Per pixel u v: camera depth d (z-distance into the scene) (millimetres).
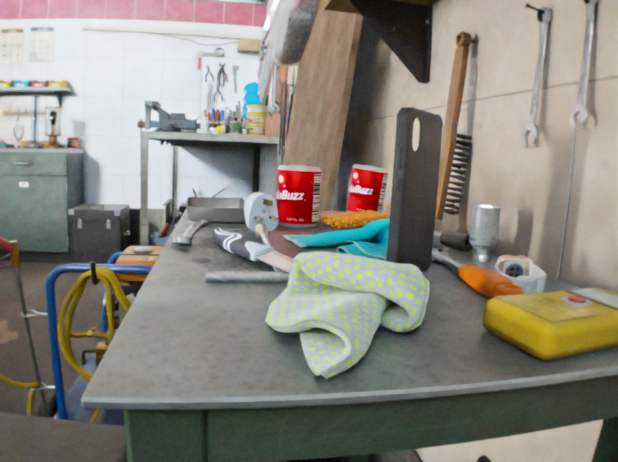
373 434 234
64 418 1130
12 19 3529
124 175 3932
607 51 392
